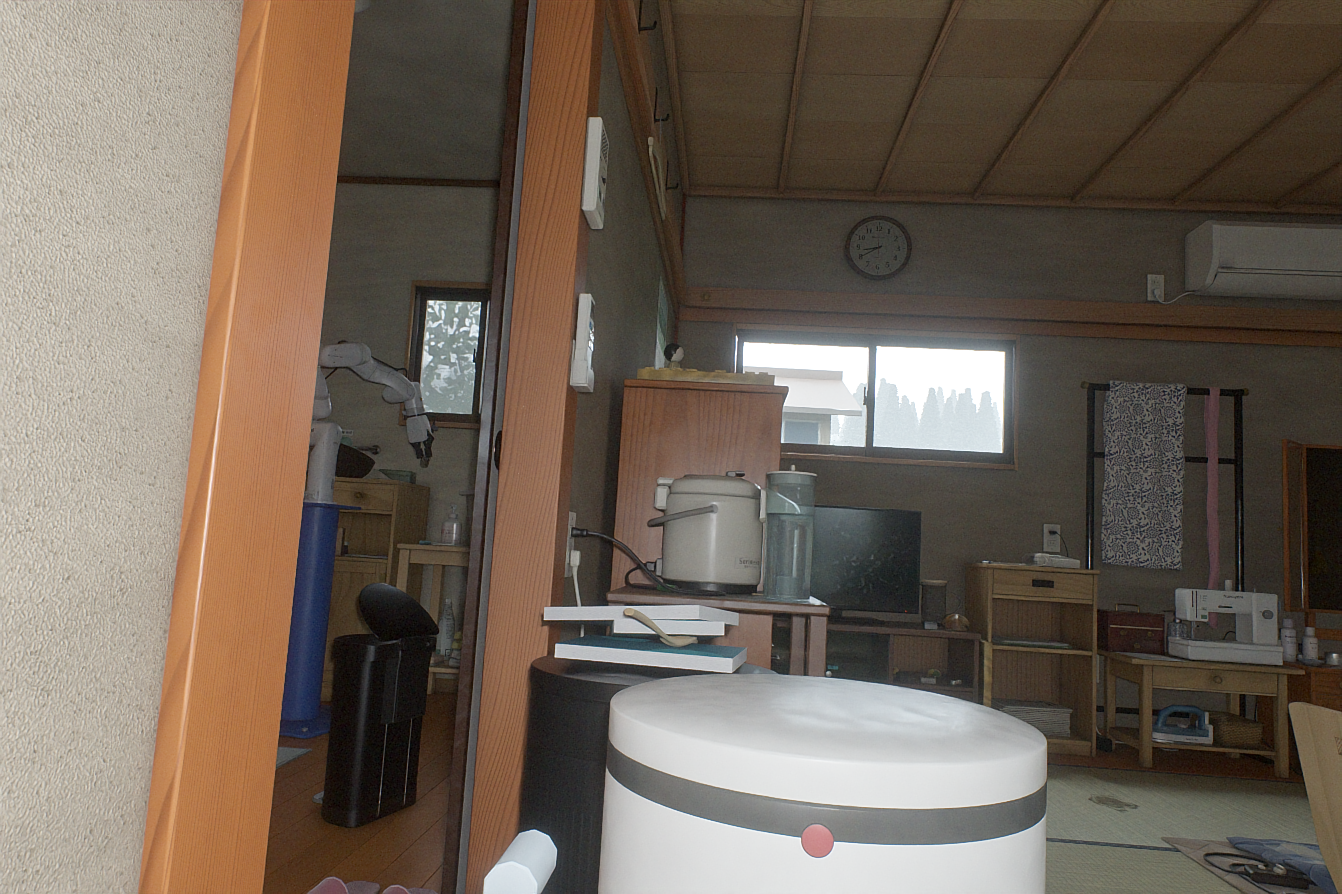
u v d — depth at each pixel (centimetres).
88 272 39.5
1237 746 322.8
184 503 47.3
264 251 51.2
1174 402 371.3
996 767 49.6
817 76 305.5
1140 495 368.8
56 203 37.5
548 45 151.4
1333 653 343.6
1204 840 231.8
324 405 320.0
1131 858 216.0
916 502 384.3
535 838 39.7
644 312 268.9
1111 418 373.2
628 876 53.6
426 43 299.5
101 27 39.5
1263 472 375.9
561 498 144.9
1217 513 375.3
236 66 49.9
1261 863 215.6
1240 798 282.7
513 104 148.0
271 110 51.2
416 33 293.9
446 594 392.0
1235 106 308.7
